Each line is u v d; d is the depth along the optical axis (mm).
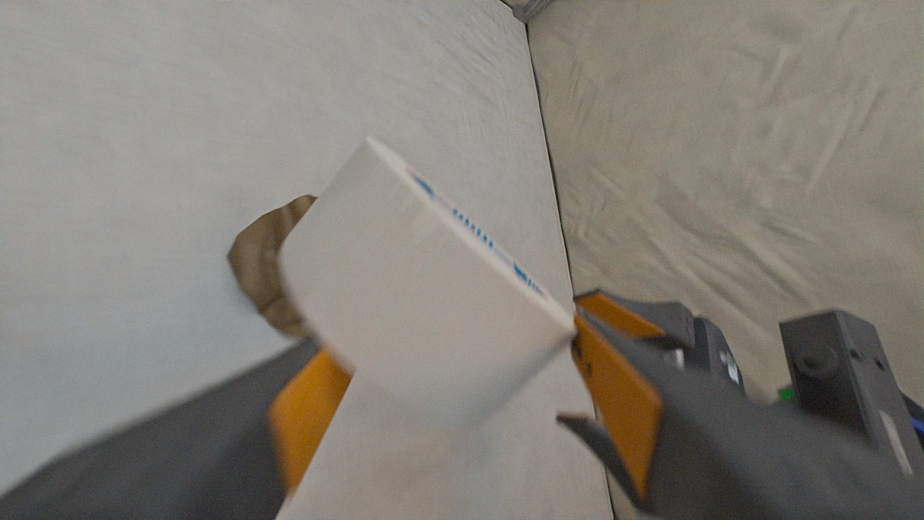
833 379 163
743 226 466
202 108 311
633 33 571
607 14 600
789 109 430
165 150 288
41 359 225
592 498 590
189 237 288
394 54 476
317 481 318
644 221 565
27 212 232
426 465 394
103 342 244
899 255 363
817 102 411
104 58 273
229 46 336
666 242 542
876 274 377
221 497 53
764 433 55
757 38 447
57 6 260
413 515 373
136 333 256
